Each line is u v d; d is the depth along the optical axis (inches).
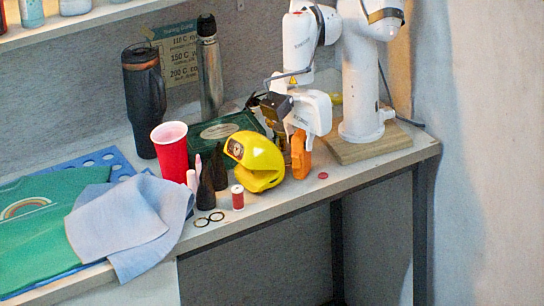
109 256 85.52
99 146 104.41
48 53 100.08
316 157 98.46
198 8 106.76
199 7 106.79
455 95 95.99
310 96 90.90
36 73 100.06
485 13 89.11
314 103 90.19
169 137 95.75
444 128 98.89
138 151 100.82
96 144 105.48
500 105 89.78
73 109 103.09
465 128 95.55
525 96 86.26
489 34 89.18
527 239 90.06
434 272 106.18
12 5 95.20
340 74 114.74
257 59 112.14
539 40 83.11
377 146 97.82
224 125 99.98
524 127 87.24
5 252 85.97
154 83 97.88
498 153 91.49
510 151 89.77
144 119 98.56
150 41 105.00
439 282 105.65
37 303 82.40
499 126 90.54
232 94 111.85
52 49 100.16
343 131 100.22
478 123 93.43
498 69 88.99
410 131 101.44
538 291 90.10
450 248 102.31
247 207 91.50
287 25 90.38
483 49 90.44
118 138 105.61
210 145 96.57
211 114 104.48
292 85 94.16
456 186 98.99
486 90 91.26
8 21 91.50
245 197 93.05
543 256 88.41
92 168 99.59
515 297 93.55
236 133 92.41
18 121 100.58
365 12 93.39
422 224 102.61
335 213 120.15
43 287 83.33
